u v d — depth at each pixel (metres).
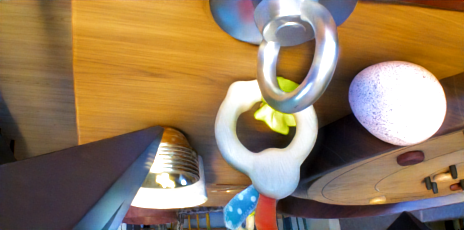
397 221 0.083
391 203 0.827
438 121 0.242
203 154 0.445
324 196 0.614
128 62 0.248
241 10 0.179
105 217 0.054
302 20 0.164
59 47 1.497
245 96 0.273
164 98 0.302
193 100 0.309
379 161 0.430
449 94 0.290
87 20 0.203
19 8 1.242
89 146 0.057
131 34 0.220
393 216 2.214
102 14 0.200
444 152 0.420
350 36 0.235
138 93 0.291
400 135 0.244
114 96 0.292
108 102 0.301
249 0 0.173
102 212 0.051
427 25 0.226
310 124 0.257
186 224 4.300
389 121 0.239
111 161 0.056
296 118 0.264
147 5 0.197
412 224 0.078
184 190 0.397
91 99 0.294
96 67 0.250
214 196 0.685
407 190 0.646
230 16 0.183
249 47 0.242
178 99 0.305
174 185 0.376
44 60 1.575
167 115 0.333
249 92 0.273
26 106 1.981
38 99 1.915
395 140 0.251
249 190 0.253
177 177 0.375
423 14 0.215
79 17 0.200
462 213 2.261
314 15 0.151
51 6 1.257
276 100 0.165
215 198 0.703
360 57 0.260
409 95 0.232
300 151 0.251
